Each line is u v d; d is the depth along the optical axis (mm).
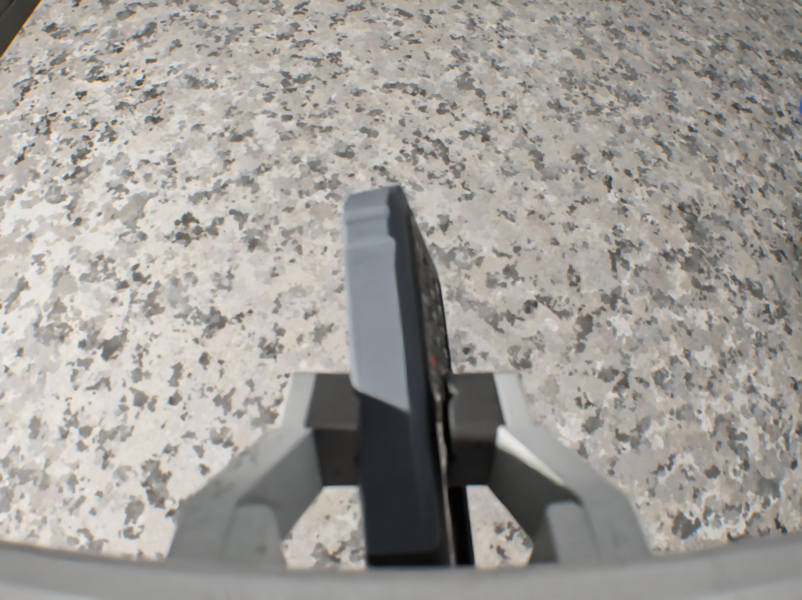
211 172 275
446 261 269
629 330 265
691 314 276
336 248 264
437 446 90
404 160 295
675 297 279
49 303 230
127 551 190
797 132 376
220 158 280
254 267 253
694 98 367
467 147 306
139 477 203
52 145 270
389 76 326
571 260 280
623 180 313
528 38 367
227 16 336
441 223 279
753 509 230
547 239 284
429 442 87
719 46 414
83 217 253
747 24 448
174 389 222
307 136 294
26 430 203
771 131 368
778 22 468
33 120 277
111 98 291
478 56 348
